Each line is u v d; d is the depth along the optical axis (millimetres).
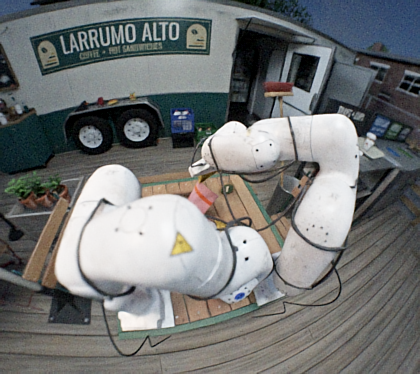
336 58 2105
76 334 695
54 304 788
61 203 627
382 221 1635
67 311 784
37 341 576
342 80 2122
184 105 2363
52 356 547
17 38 935
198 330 875
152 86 2029
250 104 3866
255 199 815
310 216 176
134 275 88
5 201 1369
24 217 705
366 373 544
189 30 1588
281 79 2269
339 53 2036
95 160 2150
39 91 1463
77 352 615
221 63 2012
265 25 1634
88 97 1826
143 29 1442
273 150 246
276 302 1030
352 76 1915
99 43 1388
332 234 157
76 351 617
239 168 292
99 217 114
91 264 91
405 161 1029
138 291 300
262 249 193
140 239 91
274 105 2620
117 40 1441
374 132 1269
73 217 127
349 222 157
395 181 992
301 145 223
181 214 106
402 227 1549
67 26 1103
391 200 1571
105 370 583
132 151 2360
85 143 2087
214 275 129
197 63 1948
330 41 1870
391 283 1011
